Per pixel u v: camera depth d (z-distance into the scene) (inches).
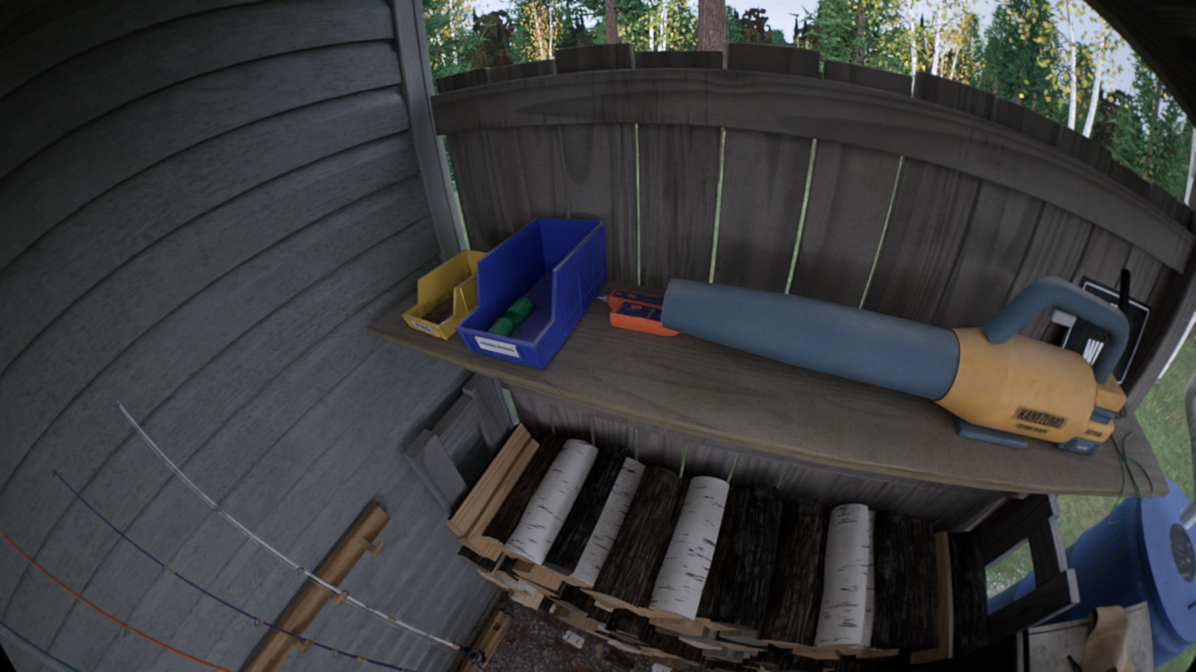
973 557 23.76
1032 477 10.83
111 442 8.70
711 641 28.58
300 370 22.15
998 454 12.68
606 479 37.01
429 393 36.19
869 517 31.58
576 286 23.60
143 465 10.60
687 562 29.79
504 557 41.22
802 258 23.62
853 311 16.15
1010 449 12.63
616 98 21.08
